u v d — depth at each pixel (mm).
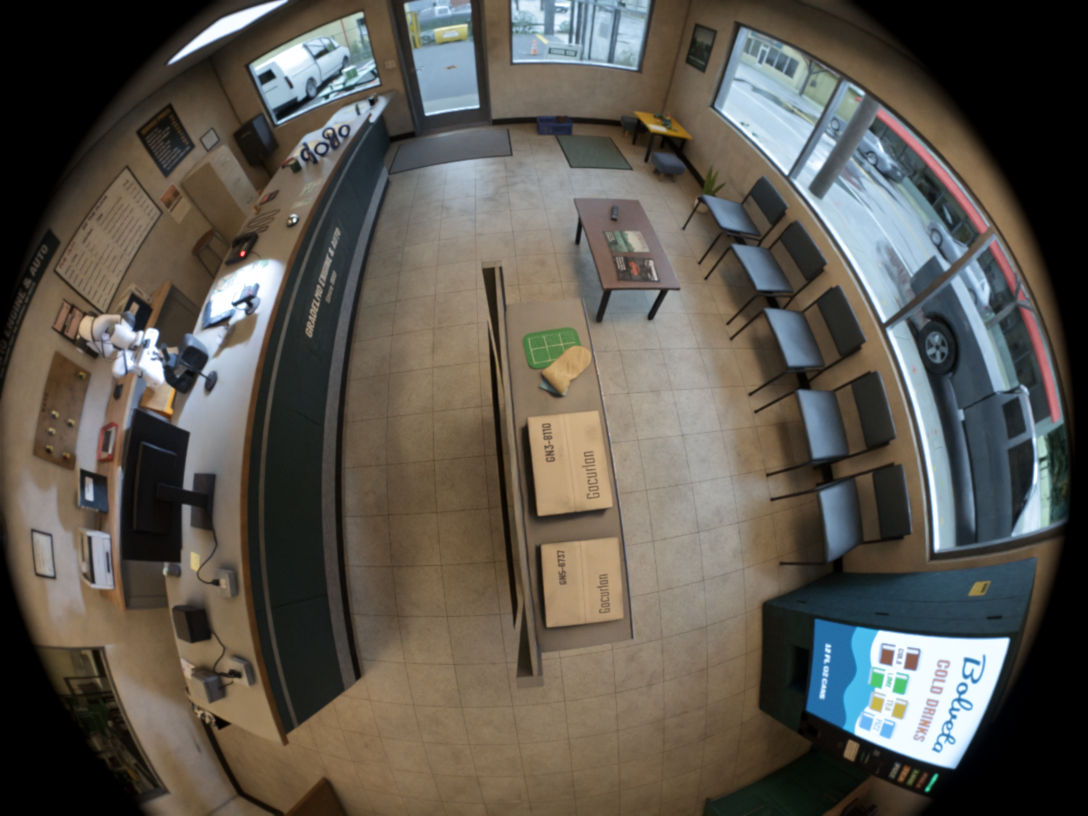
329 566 1588
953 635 313
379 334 2188
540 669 652
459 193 2619
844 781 636
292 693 946
